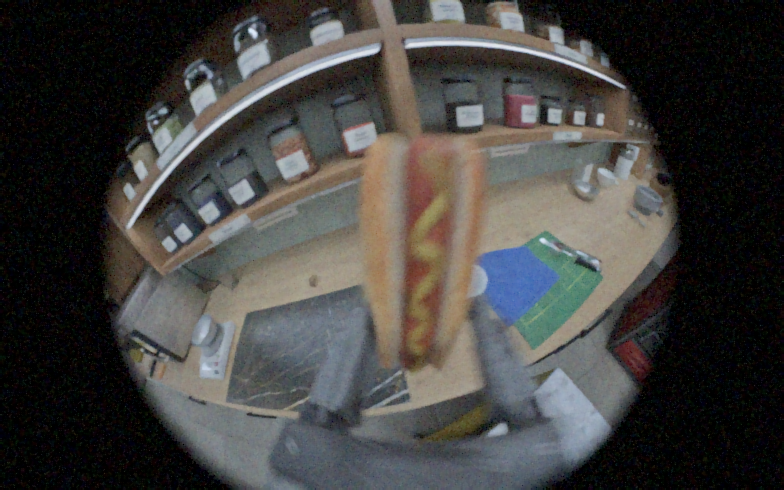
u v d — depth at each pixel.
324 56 0.172
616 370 0.474
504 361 0.059
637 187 0.309
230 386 0.292
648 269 0.712
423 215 0.069
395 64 0.196
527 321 0.284
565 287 0.297
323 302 0.448
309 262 0.587
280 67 0.166
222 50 0.169
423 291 0.080
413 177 0.069
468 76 0.239
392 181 0.072
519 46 0.167
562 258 0.348
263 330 0.415
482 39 0.168
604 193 0.461
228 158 0.256
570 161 0.626
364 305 0.415
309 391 0.282
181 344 0.362
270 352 0.361
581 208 0.446
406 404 0.243
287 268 0.595
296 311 0.444
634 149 0.397
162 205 0.353
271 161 0.471
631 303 0.634
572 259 0.329
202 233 0.361
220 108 0.173
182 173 0.329
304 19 0.212
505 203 0.566
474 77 0.242
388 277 0.085
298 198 0.320
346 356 0.081
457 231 0.075
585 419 0.168
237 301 0.530
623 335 0.503
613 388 0.415
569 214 0.445
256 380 0.306
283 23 0.194
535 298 0.308
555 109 0.287
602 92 0.258
